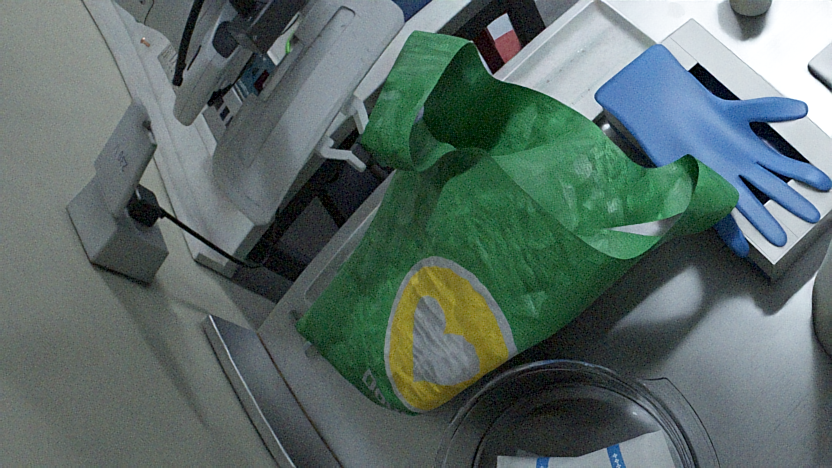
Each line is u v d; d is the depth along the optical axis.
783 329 0.691
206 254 0.671
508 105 0.657
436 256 0.529
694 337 0.686
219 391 0.526
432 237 0.532
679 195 0.648
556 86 0.755
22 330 0.320
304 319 0.612
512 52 1.540
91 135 0.553
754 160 0.670
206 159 0.750
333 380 0.660
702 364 0.679
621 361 0.678
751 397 0.672
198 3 0.283
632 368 0.676
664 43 0.697
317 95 0.447
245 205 0.412
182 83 0.346
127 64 0.738
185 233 0.658
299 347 0.668
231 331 0.603
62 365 0.328
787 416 0.667
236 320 0.679
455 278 0.519
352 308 0.590
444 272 0.523
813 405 0.671
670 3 0.792
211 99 0.405
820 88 0.764
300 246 1.171
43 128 0.483
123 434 0.339
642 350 0.681
